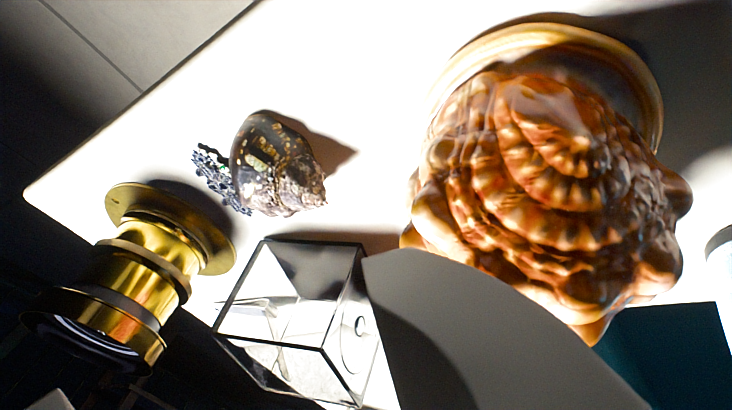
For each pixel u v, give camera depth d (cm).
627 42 16.9
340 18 19.3
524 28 16.9
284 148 23.8
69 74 106.5
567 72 16.9
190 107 25.8
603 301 14.3
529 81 16.5
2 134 132.4
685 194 15.9
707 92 17.5
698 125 18.4
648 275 14.7
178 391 295.2
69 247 177.9
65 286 210.4
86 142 32.5
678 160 19.7
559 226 14.5
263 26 20.7
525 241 14.8
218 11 82.9
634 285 14.9
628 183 15.0
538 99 15.6
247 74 22.9
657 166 16.3
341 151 24.9
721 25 15.9
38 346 303.4
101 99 109.6
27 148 134.3
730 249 20.7
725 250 20.9
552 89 16.1
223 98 24.6
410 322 7.4
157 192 32.5
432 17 18.2
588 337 16.2
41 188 37.7
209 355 225.6
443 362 6.6
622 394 5.2
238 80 23.4
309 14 19.6
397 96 21.3
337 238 31.0
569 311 14.3
